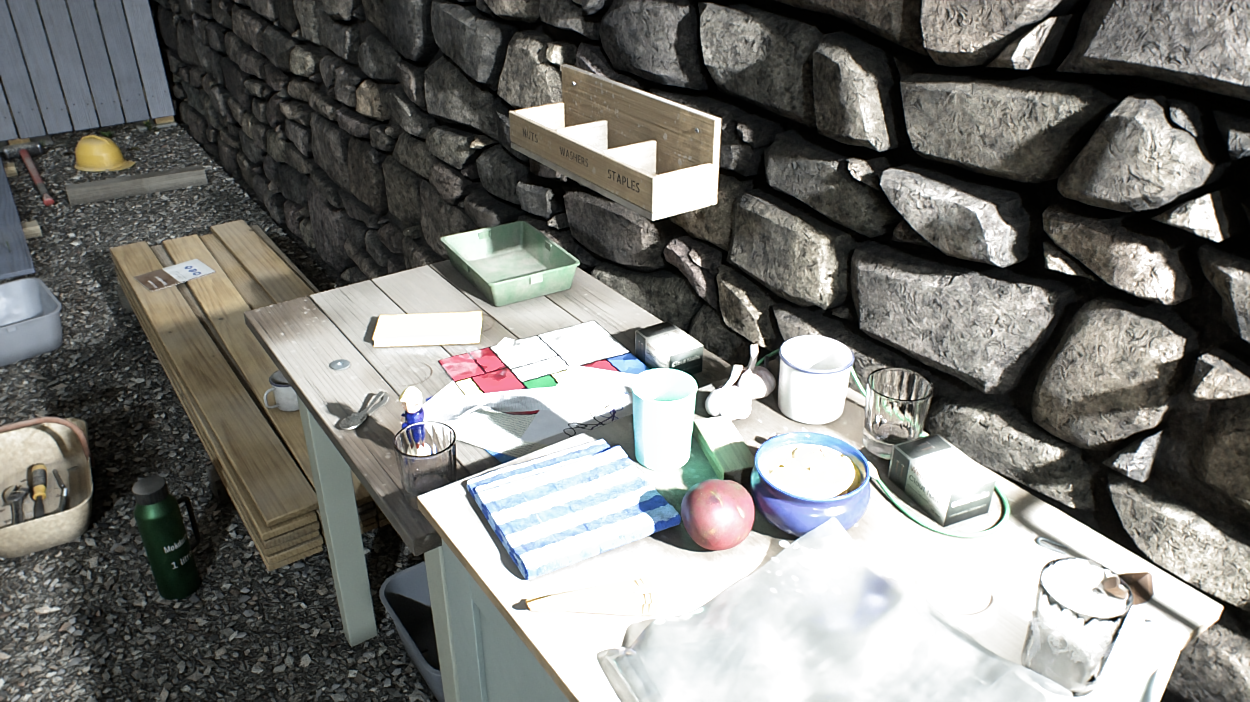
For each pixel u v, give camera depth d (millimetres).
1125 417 1029
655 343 1433
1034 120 1016
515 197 2115
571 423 1321
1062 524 1015
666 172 1470
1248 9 815
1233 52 836
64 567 2175
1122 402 1023
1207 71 858
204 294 2982
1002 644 868
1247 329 900
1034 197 1113
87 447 2349
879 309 1265
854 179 1259
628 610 899
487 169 2178
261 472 2168
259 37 3478
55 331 3028
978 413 1207
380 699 1843
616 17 1593
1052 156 1030
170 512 1985
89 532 2279
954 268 1183
